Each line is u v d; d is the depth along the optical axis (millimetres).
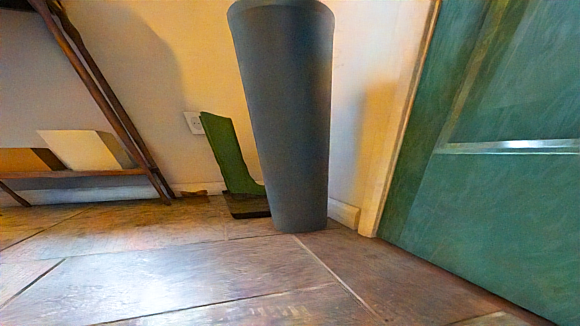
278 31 318
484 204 314
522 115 249
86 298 361
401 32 313
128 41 747
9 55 703
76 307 340
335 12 436
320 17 320
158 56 791
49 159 821
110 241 594
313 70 361
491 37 251
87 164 821
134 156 816
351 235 619
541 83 226
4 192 963
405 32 308
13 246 568
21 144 867
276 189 531
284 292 376
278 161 471
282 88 370
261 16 308
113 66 780
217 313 324
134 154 810
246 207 924
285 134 426
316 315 318
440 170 357
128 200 1109
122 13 701
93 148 786
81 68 623
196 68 840
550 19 206
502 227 304
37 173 775
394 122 386
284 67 349
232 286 389
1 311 333
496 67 253
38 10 537
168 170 1081
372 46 386
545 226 261
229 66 861
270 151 460
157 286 391
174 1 711
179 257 499
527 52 227
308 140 441
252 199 1079
